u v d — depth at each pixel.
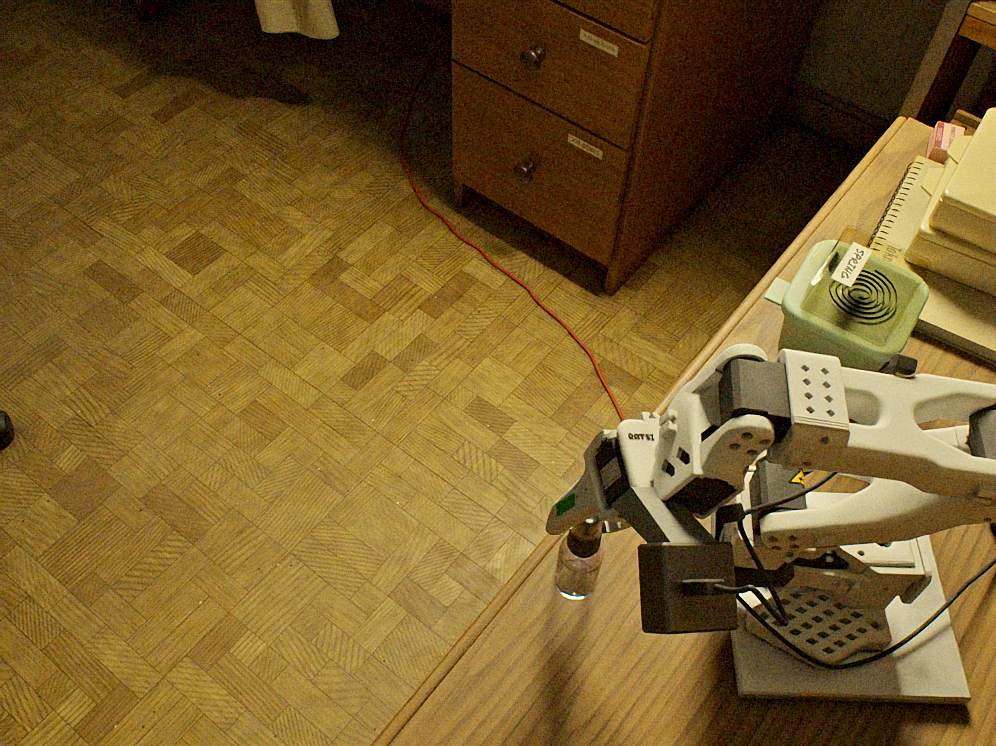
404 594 1.373
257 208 1.799
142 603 1.351
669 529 0.481
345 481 1.474
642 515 0.495
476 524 1.440
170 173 1.844
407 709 0.608
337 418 1.539
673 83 1.409
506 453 1.513
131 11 2.132
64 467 1.470
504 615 0.646
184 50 2.060
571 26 1.345
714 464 0.479
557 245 1.772
